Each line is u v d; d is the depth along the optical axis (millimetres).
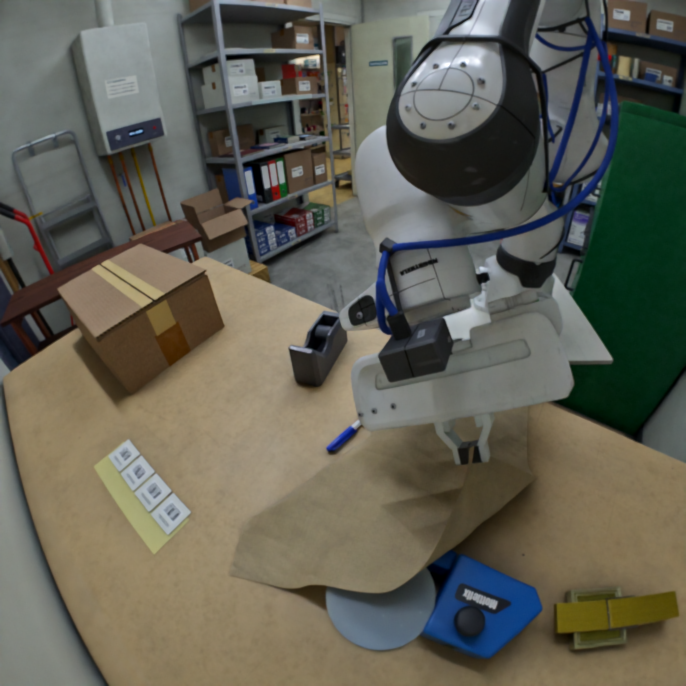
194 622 251
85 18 1241
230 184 2379
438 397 286
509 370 256
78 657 192
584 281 1152
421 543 283
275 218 2979
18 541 257
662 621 200
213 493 371
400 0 2624
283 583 287
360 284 2458
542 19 221
